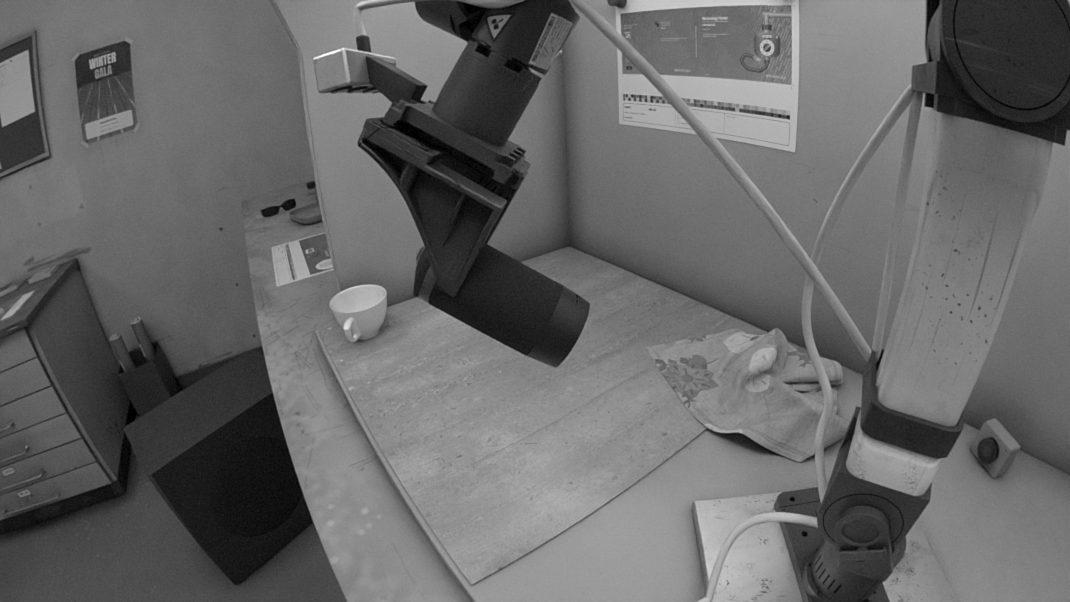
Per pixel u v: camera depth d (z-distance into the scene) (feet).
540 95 2.703
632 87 2.339
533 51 0.887
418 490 1.362
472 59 0.894
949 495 1.053
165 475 2.758
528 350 1.104
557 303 1.088
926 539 0.911
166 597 2.947
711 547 1.079
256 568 3.564
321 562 3.808
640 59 0.738
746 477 1.334
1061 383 0.940
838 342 1.794
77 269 4.549
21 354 2.820
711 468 1.392
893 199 1.434
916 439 0.595
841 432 1.368
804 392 1.668
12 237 3.703
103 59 4.056
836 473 0.729
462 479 1.409
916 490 0.603
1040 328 1.008
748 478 1.329
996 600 0.655
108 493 3.894
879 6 1.211
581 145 2.816
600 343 2.106
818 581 0.839
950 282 0.518
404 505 1.397
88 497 3.677
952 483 1.091
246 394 3.700
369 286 2.311
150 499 4.105
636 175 2.528
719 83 1.916
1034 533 0.772
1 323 2.682
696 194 2.237
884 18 1.216
